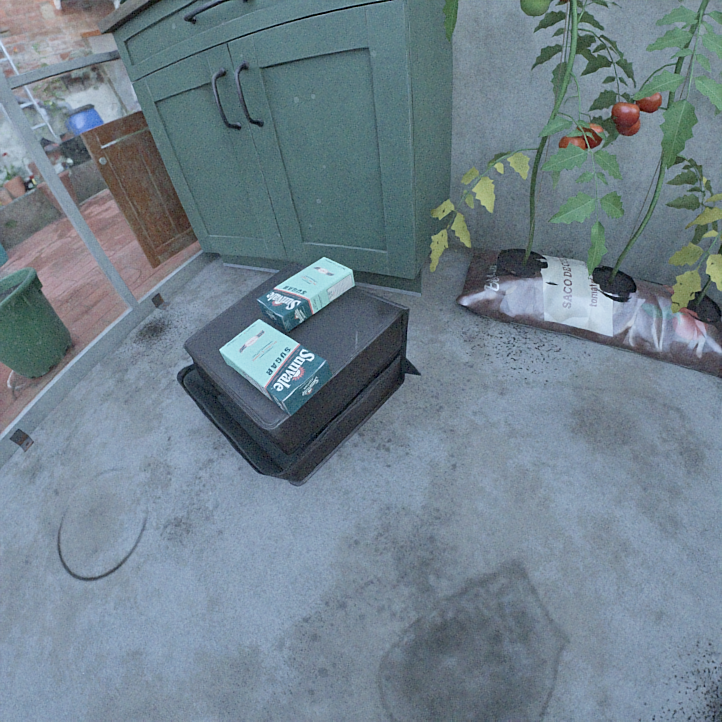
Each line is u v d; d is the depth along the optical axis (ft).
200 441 2.228
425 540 1.627
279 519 1.799
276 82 1.871
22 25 7.038
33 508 1.933
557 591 1.336
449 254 3.482
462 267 3.283
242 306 2.198
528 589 1.373
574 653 1.128
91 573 1.610
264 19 1.539
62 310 4.003
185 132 2.454
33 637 1.316
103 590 1.540
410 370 2.164
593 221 2.691
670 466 1.619
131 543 1.743
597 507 1.571
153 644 1.344
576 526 1.530
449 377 2.349
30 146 1.875
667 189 2.145
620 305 2.239
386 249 2.583
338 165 2.196
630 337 2.208
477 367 2.377
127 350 3.079
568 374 2.216
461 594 1.416
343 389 1.802
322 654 1.301
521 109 2.311
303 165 2.306
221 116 2.049
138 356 2.983
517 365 2.339
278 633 1.381
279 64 1.766
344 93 1.783
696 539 1.308
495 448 1.928
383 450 2.028
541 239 3.088
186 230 4.222
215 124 2.294
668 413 1.856
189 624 1.420
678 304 1.686
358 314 1.926
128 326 3.254
